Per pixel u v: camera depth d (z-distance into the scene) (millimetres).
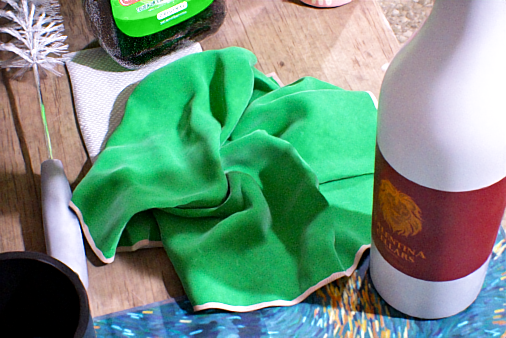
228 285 668
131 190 695
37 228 713
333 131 742
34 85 804
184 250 672
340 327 652
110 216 693
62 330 636
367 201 717
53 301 614
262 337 649
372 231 635
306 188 690
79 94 792
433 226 574
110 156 732
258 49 822
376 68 804
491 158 531
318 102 742
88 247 701
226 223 681
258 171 731
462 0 482
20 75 804
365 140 745
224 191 698
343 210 712
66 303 606
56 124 776
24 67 788
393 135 542
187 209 692
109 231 683
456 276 614
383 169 572
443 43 502
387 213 593
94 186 706
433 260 599
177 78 764
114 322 660
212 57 767
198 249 668
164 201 684
